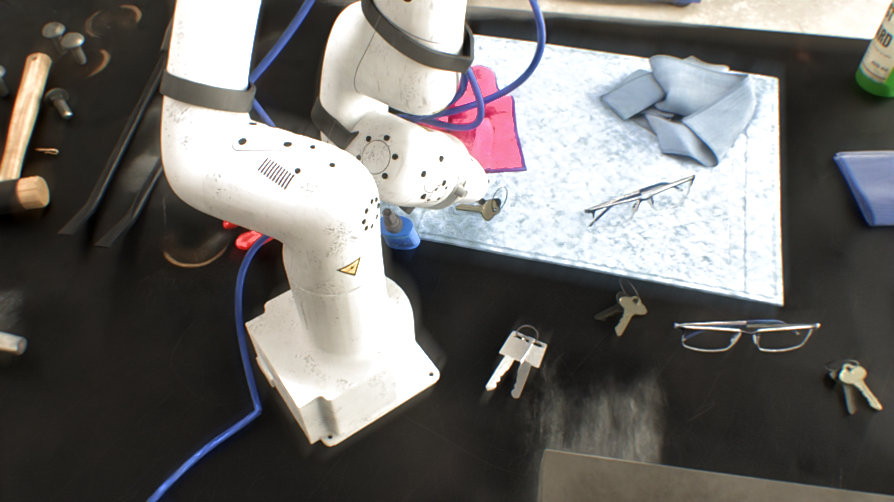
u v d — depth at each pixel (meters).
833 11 2.605
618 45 1.060
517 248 0.831
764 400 0.711
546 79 1.011
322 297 0.594
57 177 0.928
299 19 0.593
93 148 0.959
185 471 0.682
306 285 0.587
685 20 2.591
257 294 0.807
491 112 0.964
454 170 0.709
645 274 0.804
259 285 0.815
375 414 0.709
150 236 0.863
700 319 0.771
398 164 0.656
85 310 0.801
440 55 0.597
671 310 0.779
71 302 0.808
